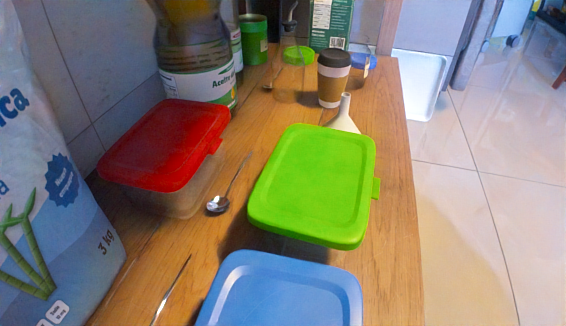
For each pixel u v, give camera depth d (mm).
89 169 436
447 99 1123
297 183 307
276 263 235
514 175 796
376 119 557
